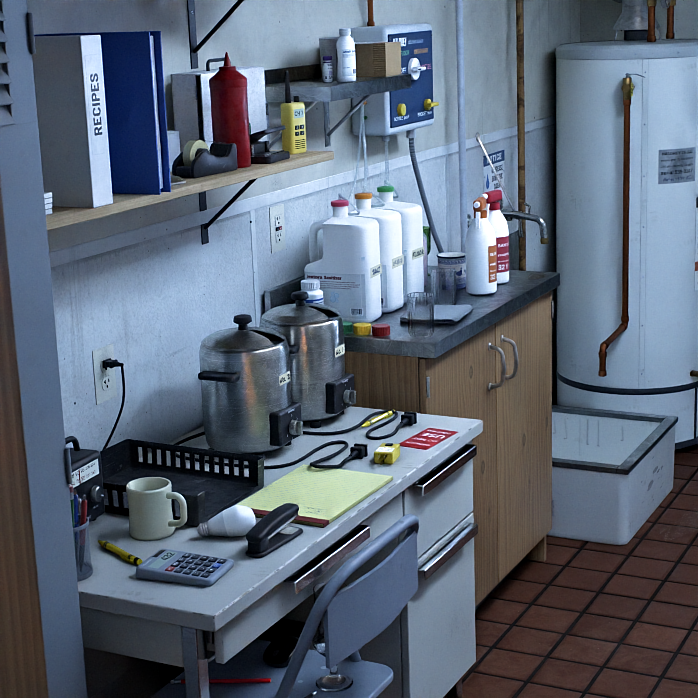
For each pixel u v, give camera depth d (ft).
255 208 11.678
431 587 10.547
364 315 11.956
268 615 8.385
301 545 8.644
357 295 11.922
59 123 8.326
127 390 10.301
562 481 15.034
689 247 17.107
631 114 16.625
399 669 10.329
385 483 9.649
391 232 12.219
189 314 10.949
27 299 7.248
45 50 8.256
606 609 13.422
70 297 9.635
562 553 14.788
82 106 8.219
